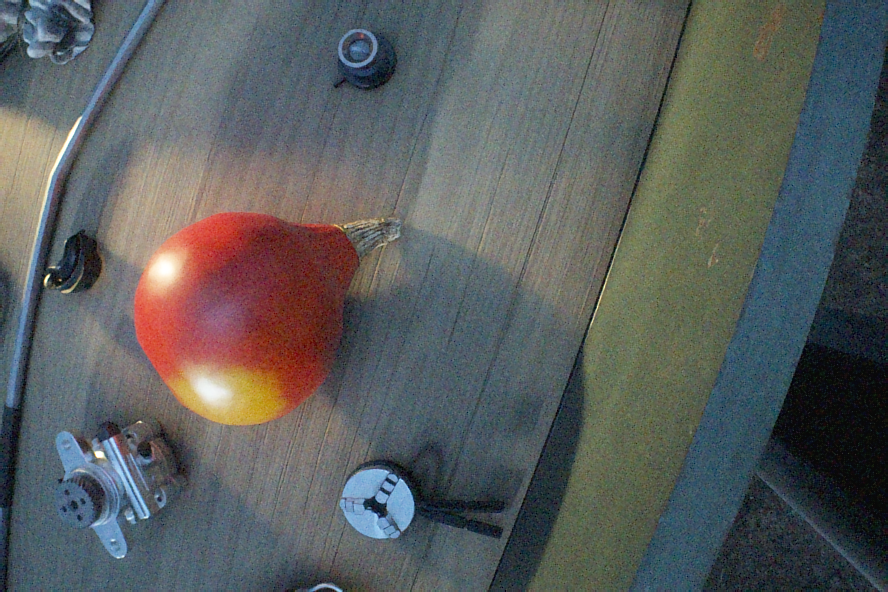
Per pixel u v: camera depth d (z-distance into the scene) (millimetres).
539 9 477
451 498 518
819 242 181
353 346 517
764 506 1013
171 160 524
